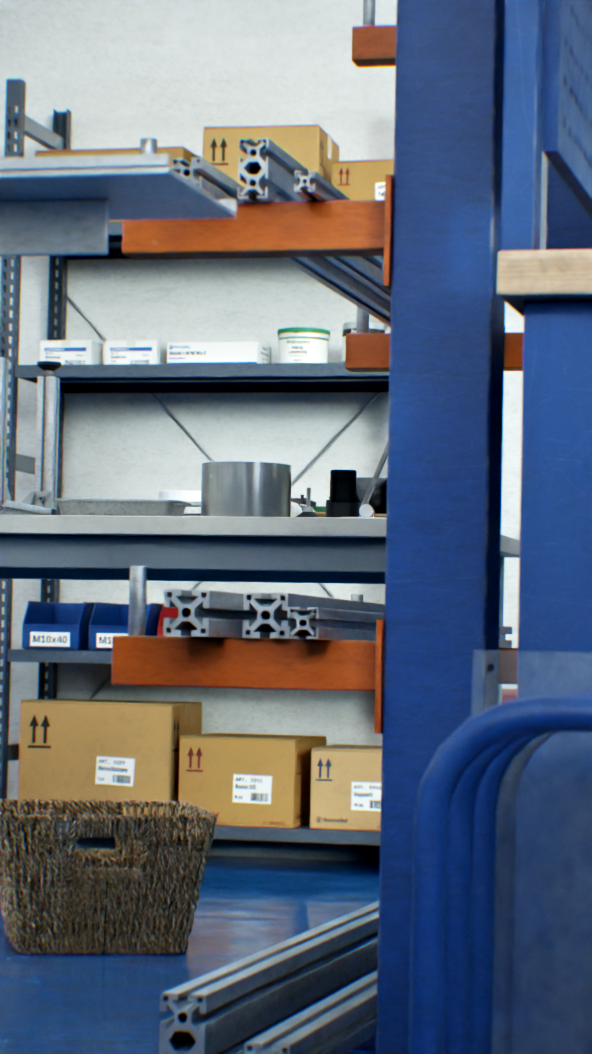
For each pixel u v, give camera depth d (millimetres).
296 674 2508
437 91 2483
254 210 2541
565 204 3480
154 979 4198
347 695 6719
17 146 6561
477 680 2445
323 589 6748
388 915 2454
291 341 6454
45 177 1990
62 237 2085
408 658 2462
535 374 2285
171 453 6863
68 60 6987
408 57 2491
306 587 6759
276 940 4806
